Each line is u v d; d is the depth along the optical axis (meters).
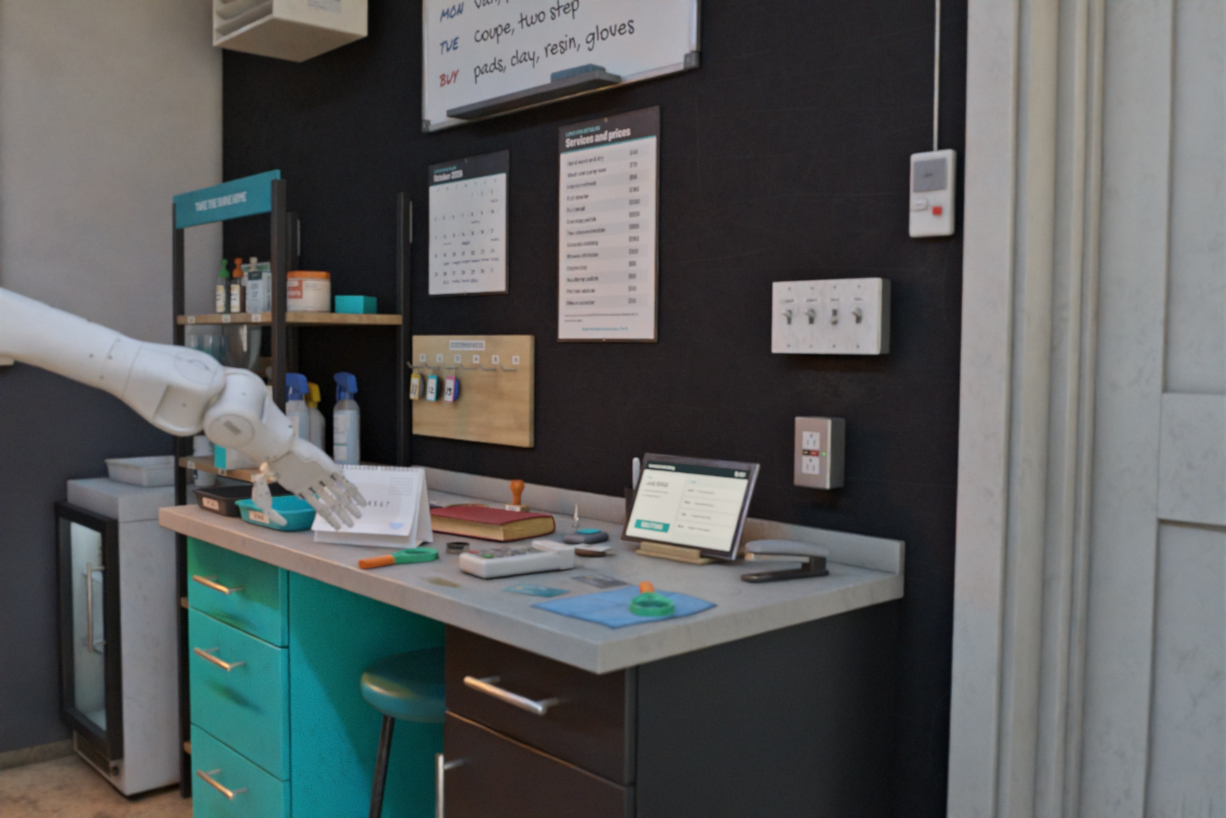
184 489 3.025
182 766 3.056
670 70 2.079
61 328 1.464
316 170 3.129
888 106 1.754
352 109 2.974
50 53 3.233
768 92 1.931
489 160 2.519
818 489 1.877
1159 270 1.594
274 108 3.312
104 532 2.954
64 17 3.254
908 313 1.739
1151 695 1.628
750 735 1.541
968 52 1.626
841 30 1.815
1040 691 1.679
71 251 3.302
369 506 1.961
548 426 2.401
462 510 2.122
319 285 2.681
